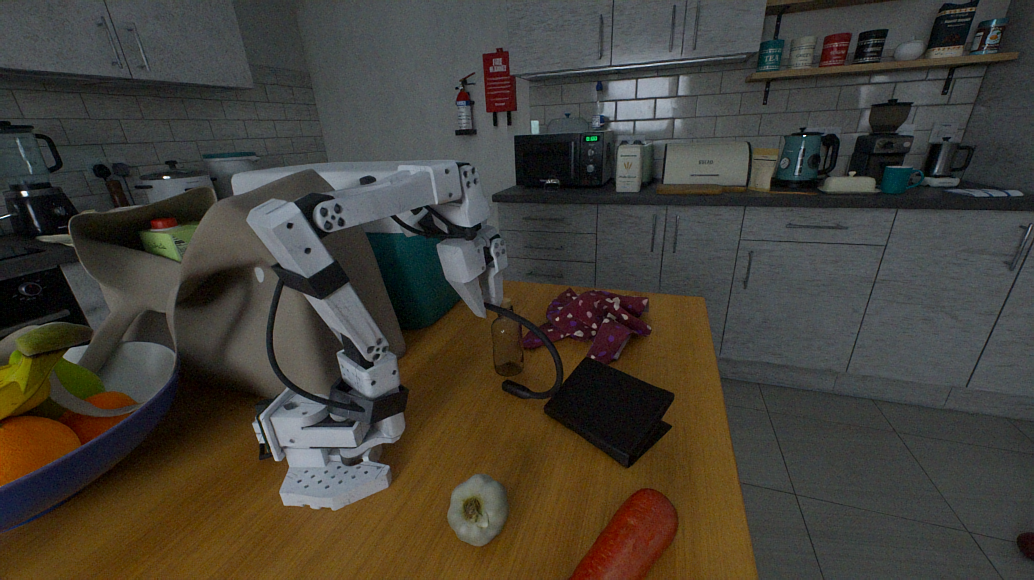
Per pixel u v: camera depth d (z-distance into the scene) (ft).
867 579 3.623
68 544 1.057
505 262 1.458
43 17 4.427
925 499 4.344
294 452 1.185
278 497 1.167
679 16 5.511
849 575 3.662
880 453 4.957
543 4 6.001
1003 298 4.798
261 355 1.413
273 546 1.027
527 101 7.595
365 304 1.698
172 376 1.278
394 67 8.219
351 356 1.156
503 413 1.470
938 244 4.814
